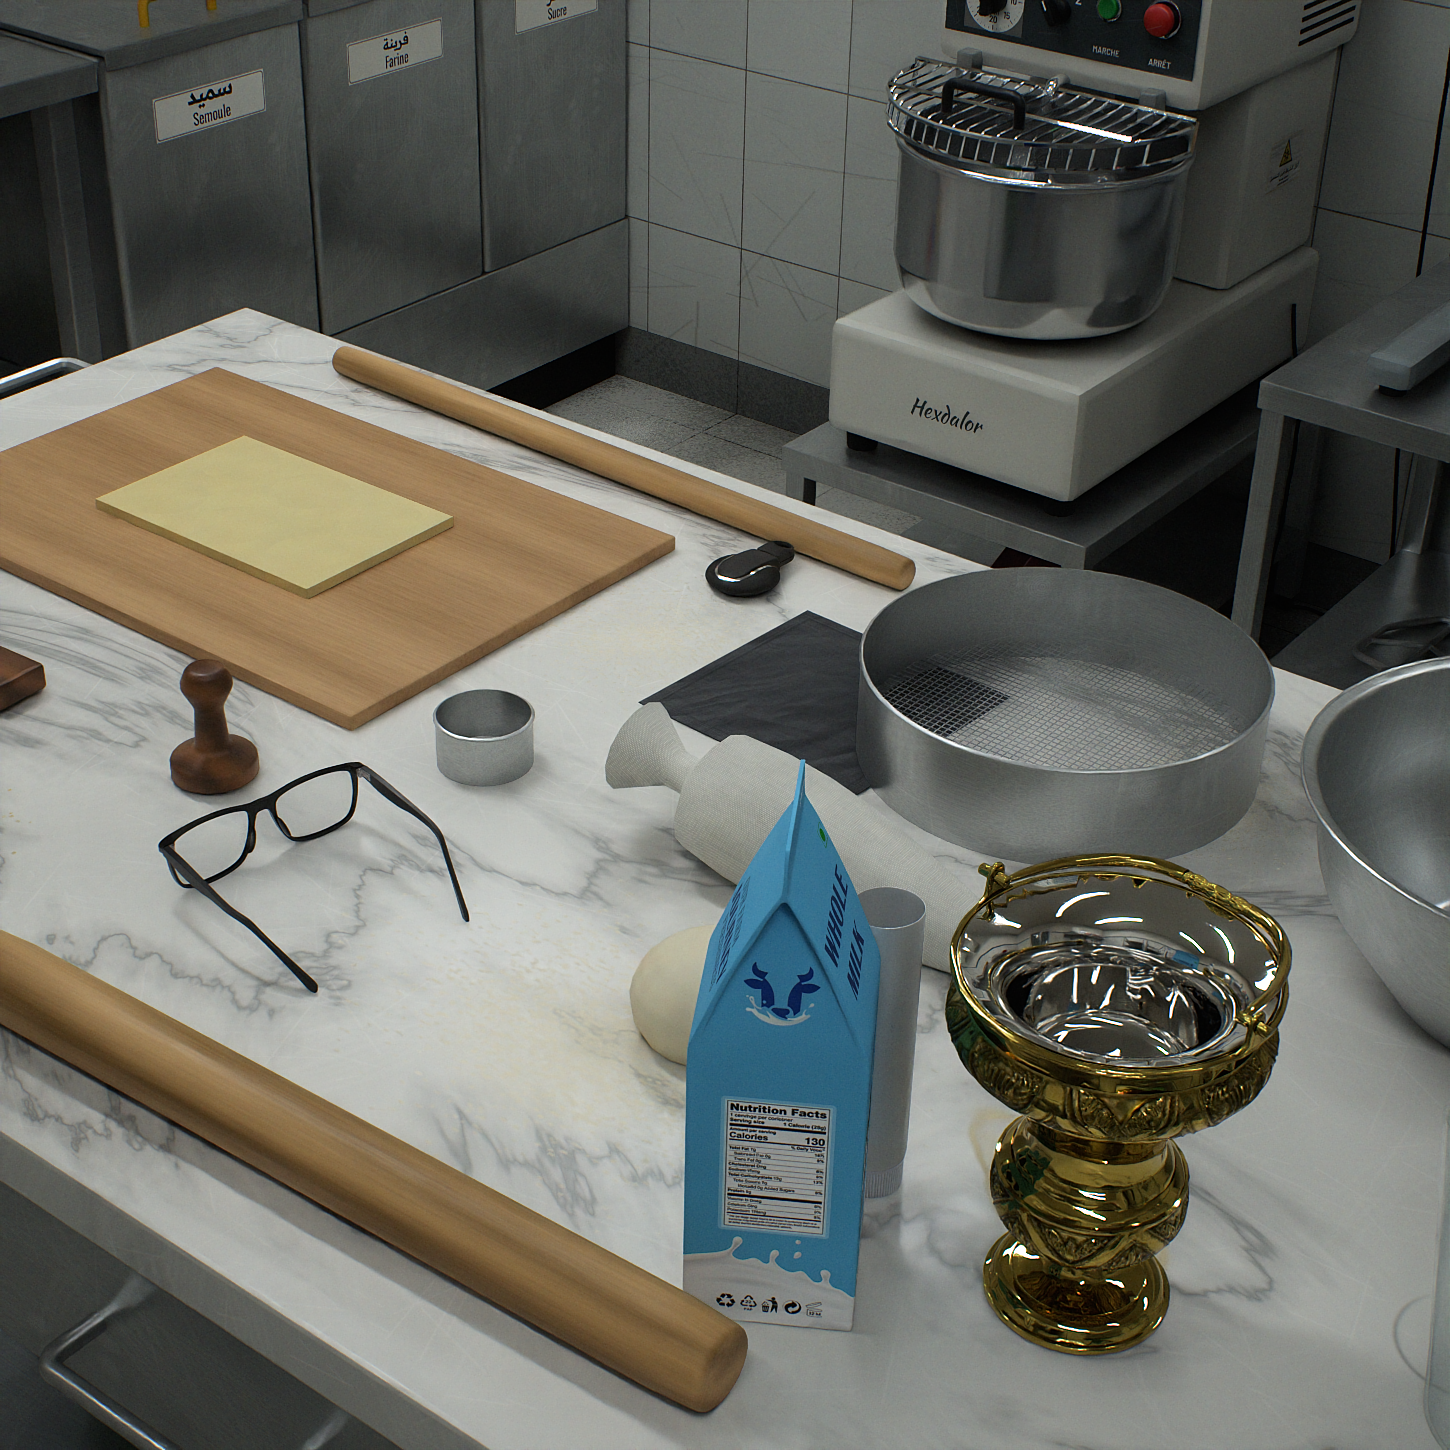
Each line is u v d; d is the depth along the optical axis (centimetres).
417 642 164.4
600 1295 107.8
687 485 184.1
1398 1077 128.8
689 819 139.9
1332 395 278.8
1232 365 321.3
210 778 148.7
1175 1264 116.2
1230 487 362.6
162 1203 118.2
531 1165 121.2
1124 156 312.0
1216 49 284.7
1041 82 320.7
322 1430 116.3
